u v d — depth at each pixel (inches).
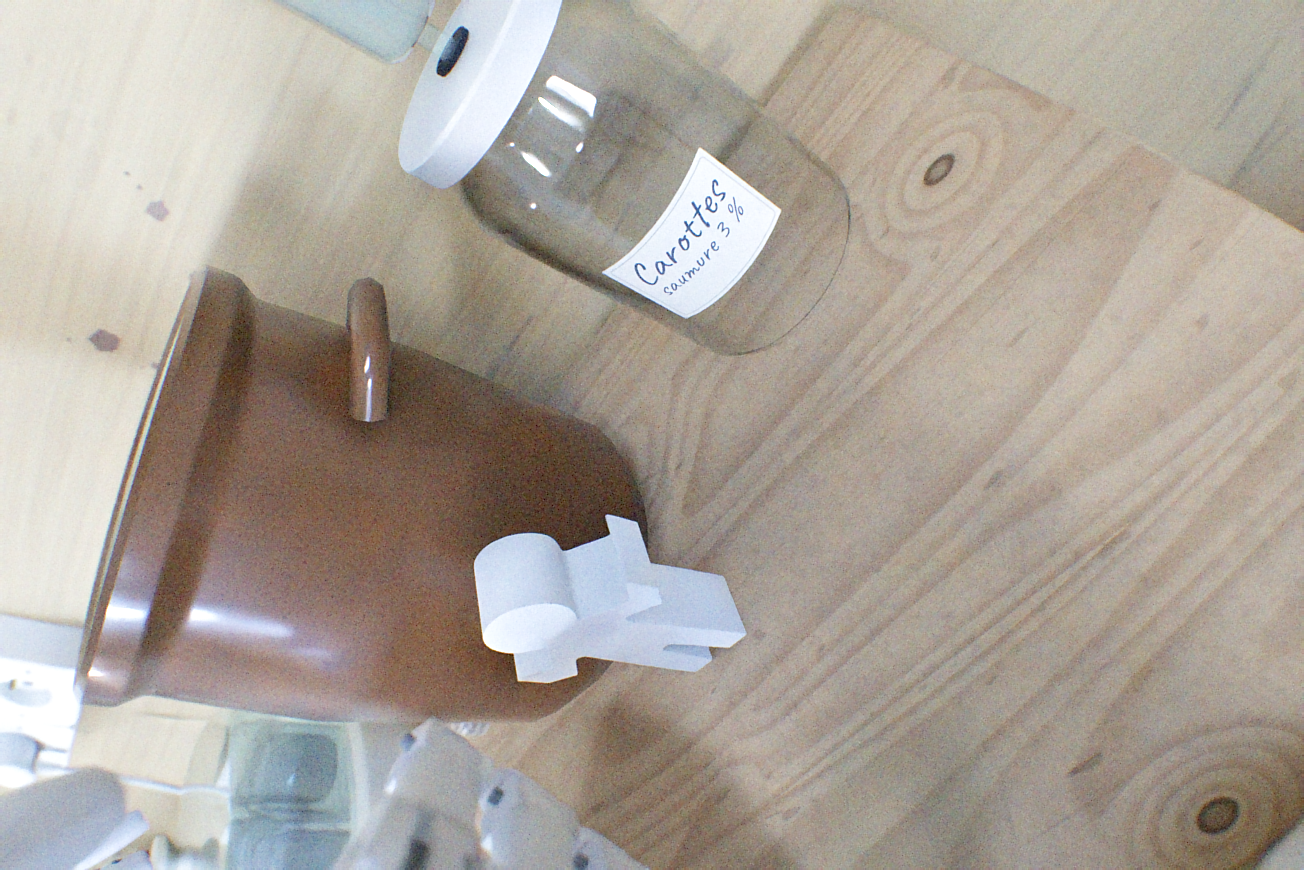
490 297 15.90
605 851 4.83
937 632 8.63
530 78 7.91
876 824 8.45
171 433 7.64
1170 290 7.55
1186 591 6.66
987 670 8.02
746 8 13.41
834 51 13.20
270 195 12.80
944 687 8.35
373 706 10.34
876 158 11.63
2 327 12.36
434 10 11.68
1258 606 6.11
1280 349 6.51
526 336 16.93
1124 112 18.32
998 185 9.69
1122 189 8.27
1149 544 7.07
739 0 13.26
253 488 8.37
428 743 4.44
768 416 11.86
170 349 12.10
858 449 10.31
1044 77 16.71
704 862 10.22
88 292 12.64
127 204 11.91
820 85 13.24
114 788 3.33
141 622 7.64
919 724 8.44
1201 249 7.37
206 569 8.09
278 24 10.96
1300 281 6.47
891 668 8.95
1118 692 6.88
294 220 13.27
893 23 14.56
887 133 11.59
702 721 11.07
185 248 12.84
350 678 9.66
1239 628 6.19
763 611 10.79
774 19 13.73
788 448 11.33
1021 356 8.78
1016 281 9.11
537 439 11.82
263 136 12.06
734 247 10.06
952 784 7.91
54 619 17.65
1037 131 9.41
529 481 11.13
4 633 16.60
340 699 9.92
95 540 16.48
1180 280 7.48
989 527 8.50
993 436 8.79
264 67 11.32
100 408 14.30
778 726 9.98
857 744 8.99
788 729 9.84
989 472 8.70
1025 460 8.39
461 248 14.88
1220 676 6.20
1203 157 20.64
